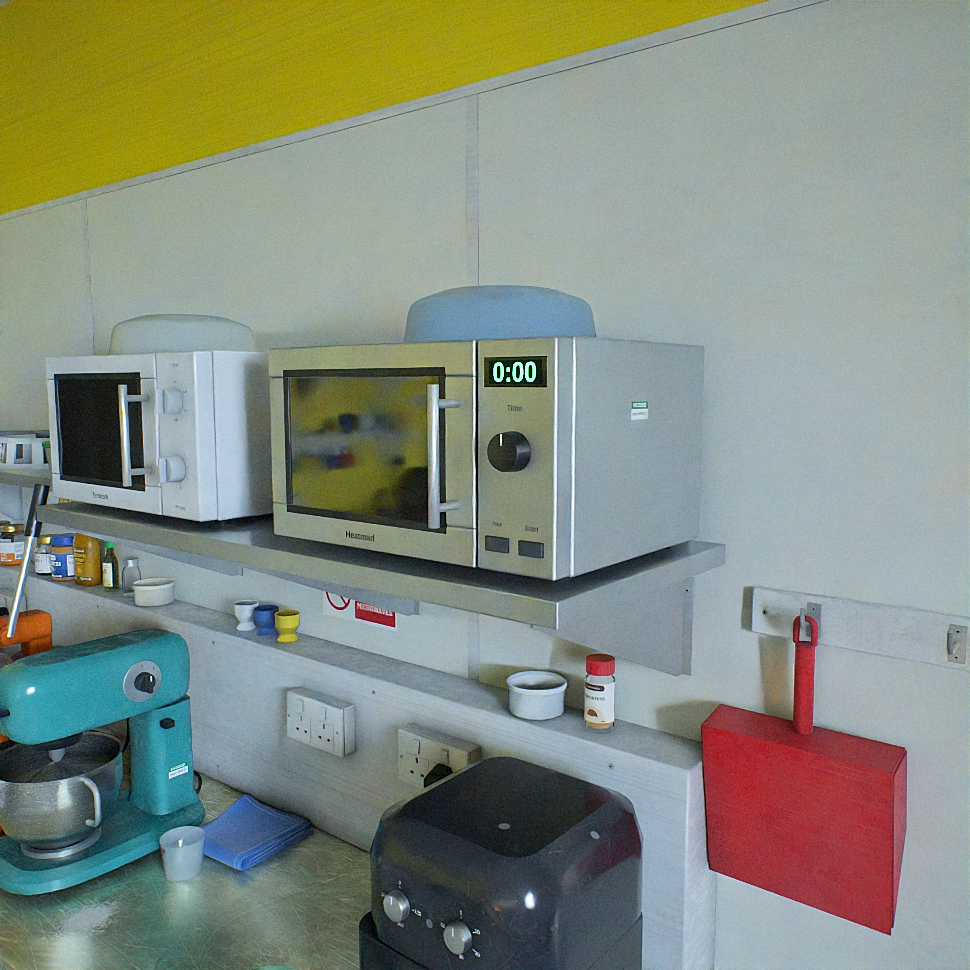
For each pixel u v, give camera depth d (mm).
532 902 902
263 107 1676
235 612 1748
